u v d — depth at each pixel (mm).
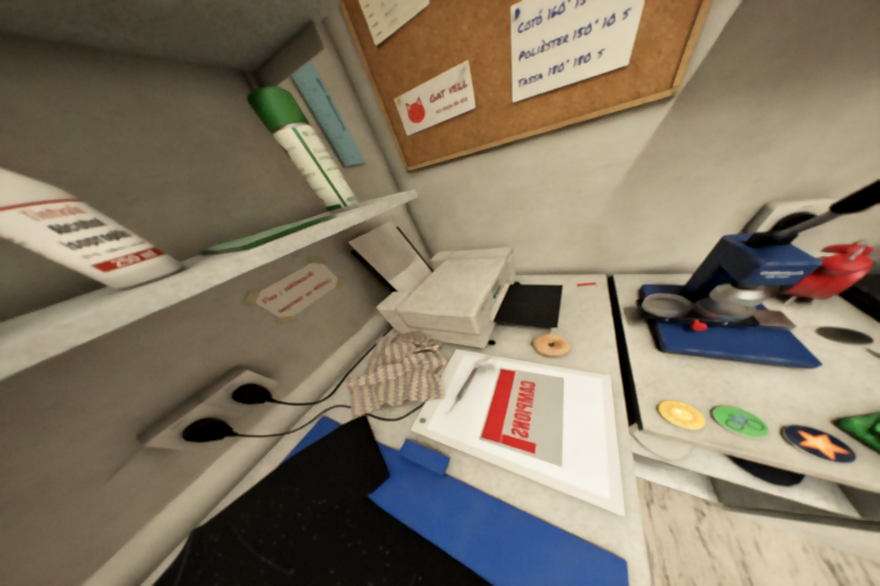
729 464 503
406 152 654
